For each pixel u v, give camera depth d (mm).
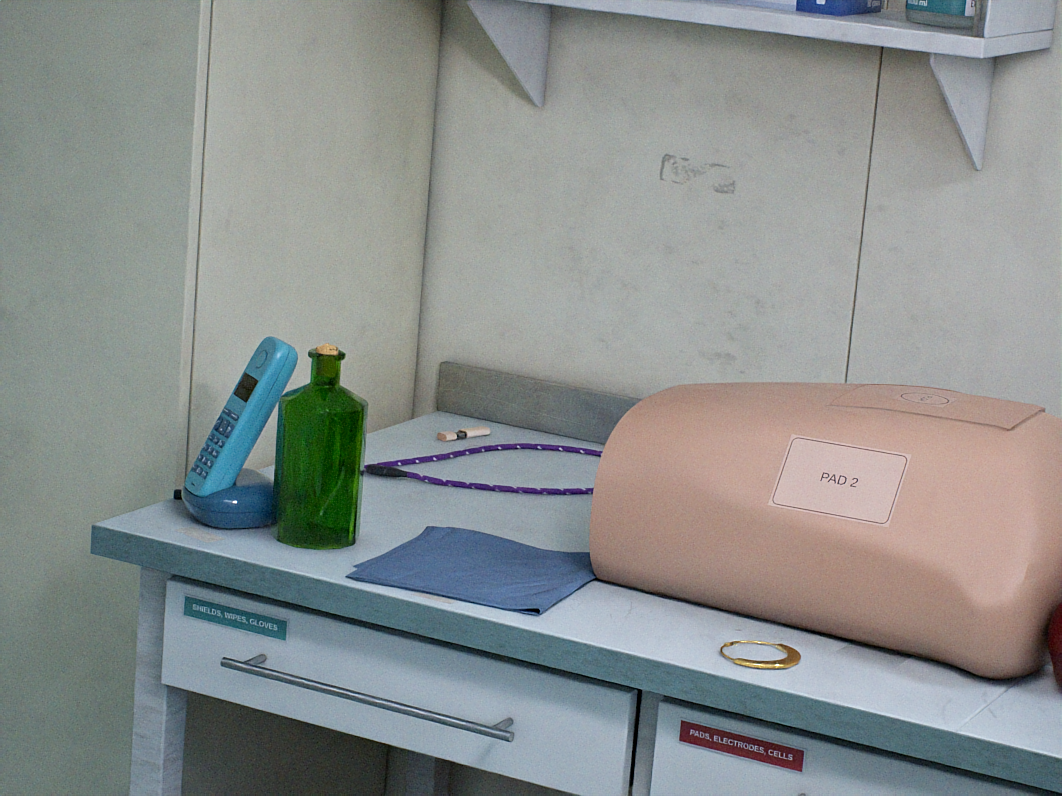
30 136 2907
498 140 3211
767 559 2500
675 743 2458
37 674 3022
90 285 2902
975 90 2869
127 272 2876
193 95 2801
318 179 3034
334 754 3299
